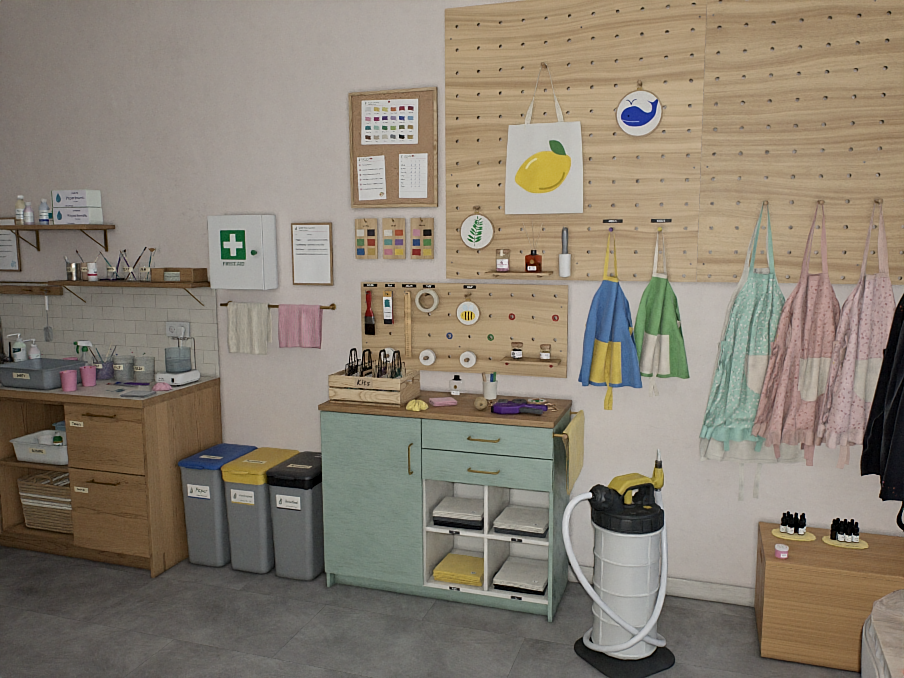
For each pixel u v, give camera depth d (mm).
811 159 3100
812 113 3078
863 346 3044
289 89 3839
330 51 3743
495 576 3418
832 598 2903
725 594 3458
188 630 3244
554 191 3417
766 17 3086
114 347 4386
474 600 3459
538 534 3302
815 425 3193
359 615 3366
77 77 4239
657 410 3461
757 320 3174
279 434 4117
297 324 3907
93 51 4184
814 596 2923
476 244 3559
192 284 3953
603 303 3405
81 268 4230
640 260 3364
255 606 3452
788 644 2977
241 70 3911
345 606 3448
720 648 3085
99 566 3878
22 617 3361
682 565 3515
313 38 3763
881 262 3030
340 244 3859
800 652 2966
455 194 3594
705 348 3361
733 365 3216
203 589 3620
